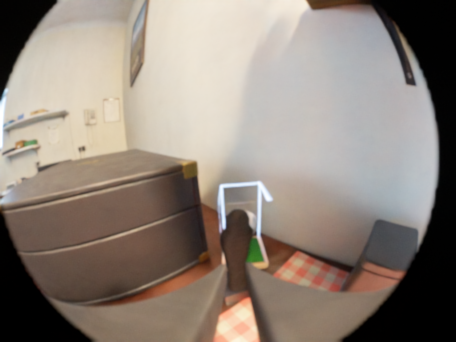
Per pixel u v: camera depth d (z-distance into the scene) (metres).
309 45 0.150
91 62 1.345
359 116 0.127
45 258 0.062
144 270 0.144
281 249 0.217
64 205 0.091
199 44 0.327
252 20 0.203
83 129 1.439
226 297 0.126
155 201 0.155
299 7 0.135
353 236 0.141
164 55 0.499
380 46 0.073
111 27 1.375
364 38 0.087
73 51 1.113
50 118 1.101
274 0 0.157
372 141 0.118
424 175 0.052
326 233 0.176
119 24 1.439
